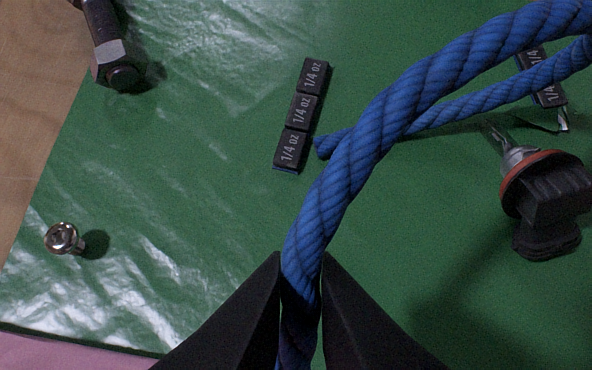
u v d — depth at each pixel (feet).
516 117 0.736
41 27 0.877
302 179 0.748
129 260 0.720
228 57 0.831
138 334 0.683
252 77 0.815
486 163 0.741
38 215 0.751
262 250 0.713
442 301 0.676
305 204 0.359
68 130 0.800
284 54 0.827
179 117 0.797
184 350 0.274
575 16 0.385
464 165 0.741
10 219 0.757
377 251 0.704
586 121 0.754
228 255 0.714
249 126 0.784
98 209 0.750
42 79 0.840
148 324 0.687
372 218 0.721
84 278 0.714
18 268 0.725
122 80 0.781
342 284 0.348
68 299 0.705
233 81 0.814
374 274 0.693
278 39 0.838
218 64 0.827
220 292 0.696
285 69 0.817
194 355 0.270
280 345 0.401
